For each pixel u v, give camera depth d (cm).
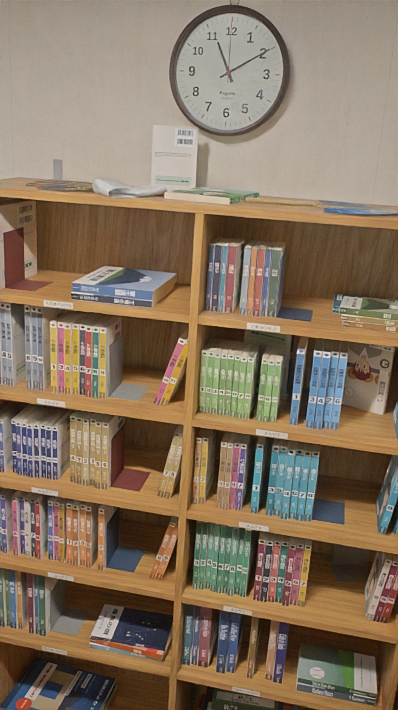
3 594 183.3
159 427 186.6
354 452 176.5
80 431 163.7
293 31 152.4
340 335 138.6
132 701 205.7
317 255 163.4
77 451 165.6
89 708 198.2
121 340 165.1
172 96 162.2
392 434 149.5
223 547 164.3
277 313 146.9
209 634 173.2
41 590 179.6
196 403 154.6
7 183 155.7
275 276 143.6
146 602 199.6
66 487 166.6
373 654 184.6
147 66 161.4
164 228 169.5
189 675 173.9
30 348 159.6
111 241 173.5
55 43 164.4
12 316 158.6
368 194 159.4
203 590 169.3
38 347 158.8
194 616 172.8
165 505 161.3
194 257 139.8
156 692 209.5
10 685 204.3
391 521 160.1
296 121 158.0
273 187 163.5
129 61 161.9
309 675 171.2
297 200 155.7
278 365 147.7
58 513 172.9
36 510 172.9
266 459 182.6
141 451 187.3
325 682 169.3
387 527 157.5
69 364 158.3
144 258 173.0
